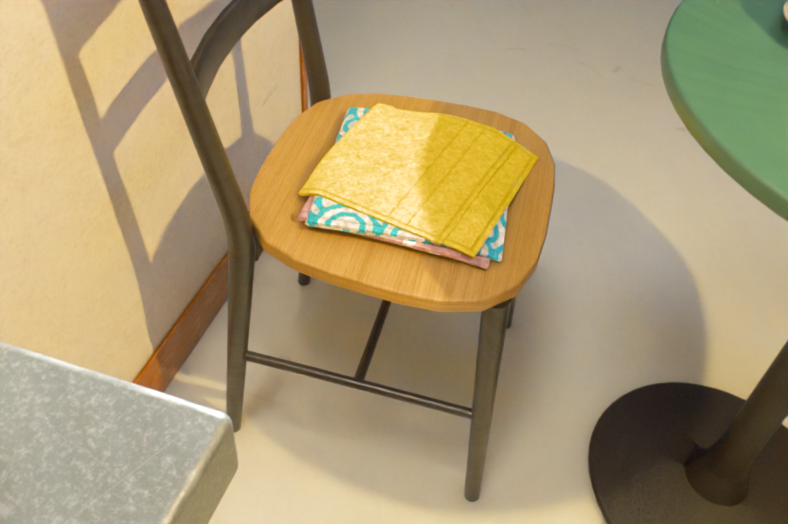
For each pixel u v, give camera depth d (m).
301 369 1.101
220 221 1.347
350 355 1.382
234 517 1.157
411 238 0.917
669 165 1.845
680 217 1.712
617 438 1.271
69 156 0.899
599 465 1.236
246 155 1.378
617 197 1.749
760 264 1.621
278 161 1.038
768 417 1.054
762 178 0.606
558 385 1.365
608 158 1.851
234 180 0.886
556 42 2.230
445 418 1.301
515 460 1.254
